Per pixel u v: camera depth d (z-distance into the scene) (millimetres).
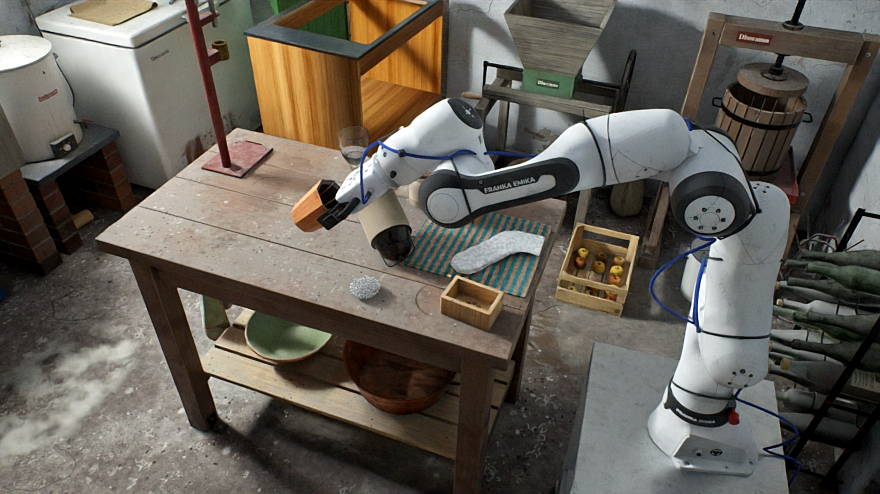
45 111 2646
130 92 2908
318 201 1204
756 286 1056
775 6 2649
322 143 2770
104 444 2174
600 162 985
